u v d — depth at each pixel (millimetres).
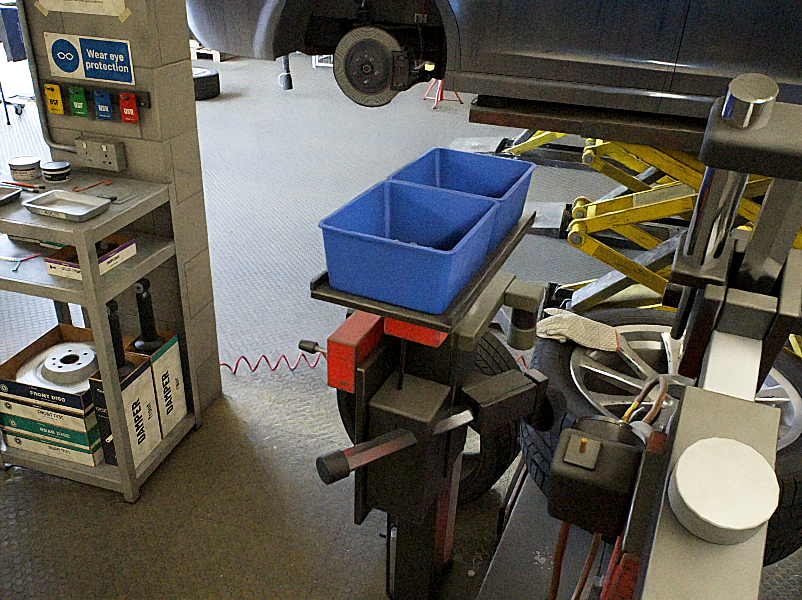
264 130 6557
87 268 1941
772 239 722
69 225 1940
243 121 6805
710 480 645
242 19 3187
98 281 1982
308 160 5813
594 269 4202
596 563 1532
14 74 8133
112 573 2115
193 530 2277
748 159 643
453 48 2944
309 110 7325
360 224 979
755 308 772
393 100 7932
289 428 2755
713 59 2723
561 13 2786
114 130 2242
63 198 2095
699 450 663
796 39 2616
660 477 776
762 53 2669
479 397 1139
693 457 660
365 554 2226
